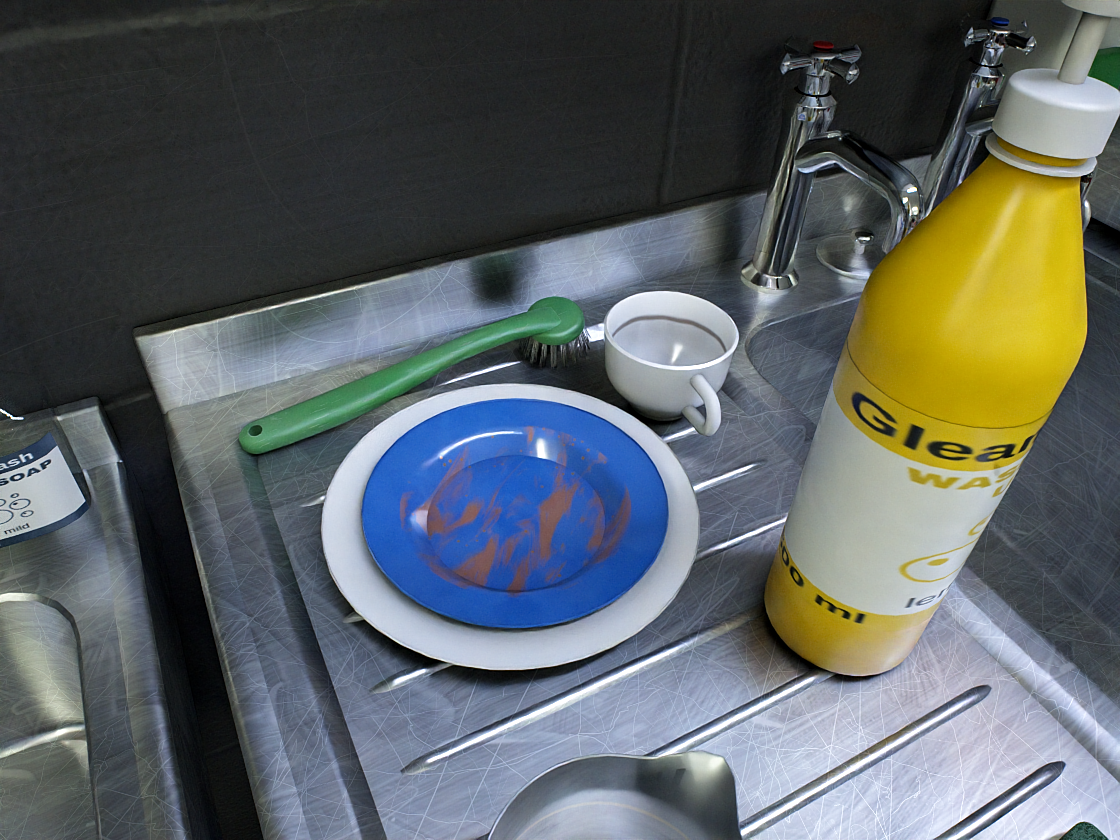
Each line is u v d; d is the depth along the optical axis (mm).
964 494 310
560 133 557
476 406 511
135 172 447
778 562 406
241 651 398
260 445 503
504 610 400
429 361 535
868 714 390
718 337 541
